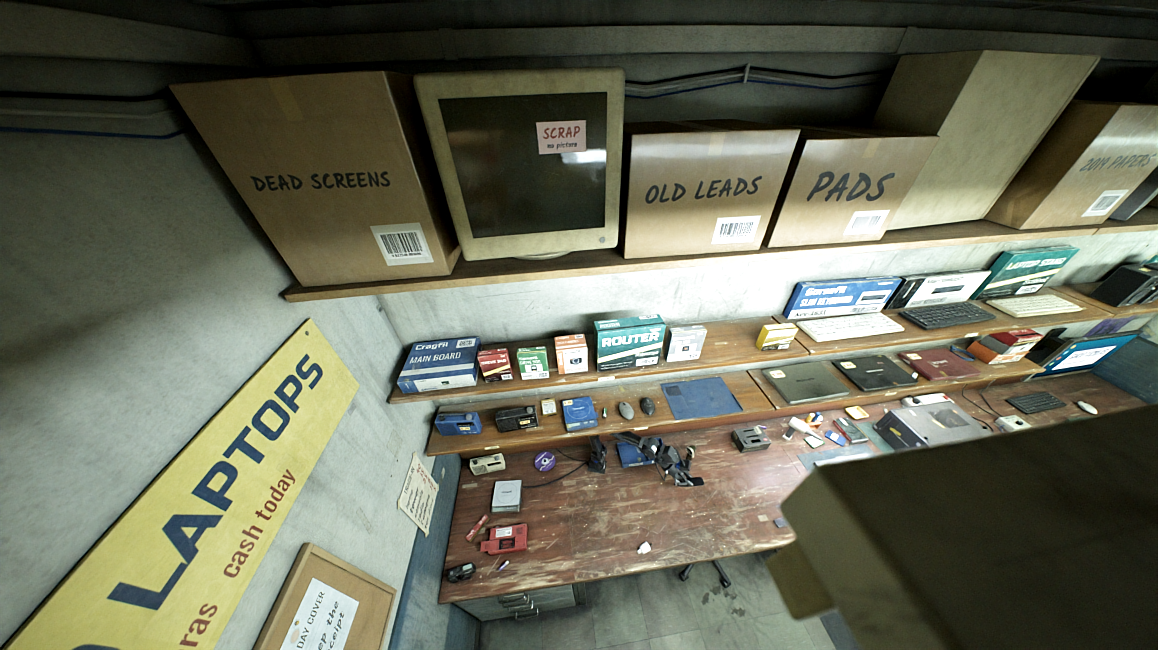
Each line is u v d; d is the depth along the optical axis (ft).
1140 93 2.632
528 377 3.681
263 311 2.146
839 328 4.166
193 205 1.756
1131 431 0.430
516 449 5.897
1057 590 0.297
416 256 2.268
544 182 1.990
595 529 4.894
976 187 2.718
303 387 2.380
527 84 1.666
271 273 2.240
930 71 2.268
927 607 0.295
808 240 2.614
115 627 1.228
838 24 2.539
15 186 1.115
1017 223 2.825
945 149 2.400
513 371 3.819
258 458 1.958
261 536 1.913
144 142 1.543
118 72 1.451
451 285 2.370
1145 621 0.272
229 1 1.833
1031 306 4.442
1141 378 6.354
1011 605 0.291
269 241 2.248
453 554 4.673
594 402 4.887
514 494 5.280
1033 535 0.336
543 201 2.063
